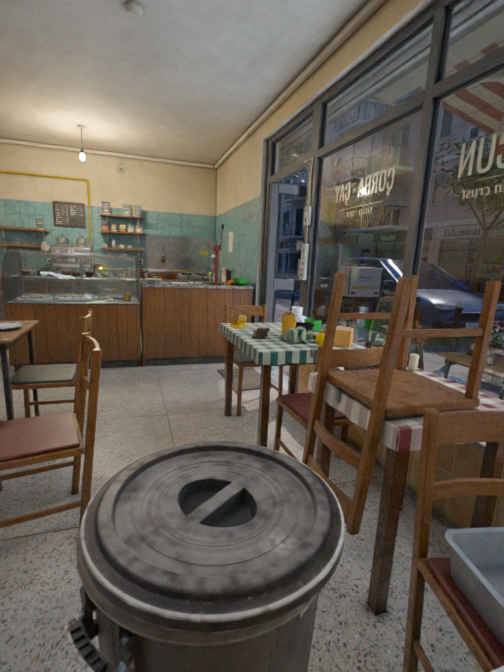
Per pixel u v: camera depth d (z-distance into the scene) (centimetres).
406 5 200.1
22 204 550.5
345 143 271.3
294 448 251.5
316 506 75.4
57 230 571.5
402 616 133.5
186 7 234.8
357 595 141.2
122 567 58.9
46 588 138.4
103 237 593.5
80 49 288.2
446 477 185.9
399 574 151.8
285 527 71.0
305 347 218.7
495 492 107.5
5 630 122.5
